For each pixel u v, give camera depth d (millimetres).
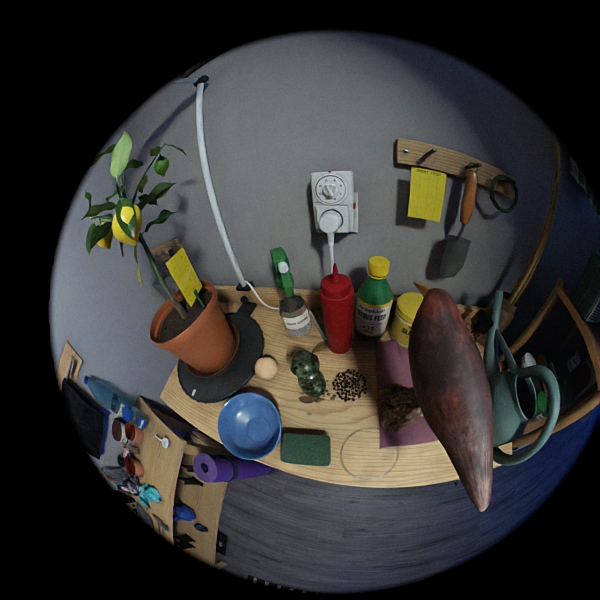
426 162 193
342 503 547
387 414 250
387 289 305
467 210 203
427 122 140
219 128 167
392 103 128
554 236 159
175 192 278
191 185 271
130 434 216
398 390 256
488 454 66
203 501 327
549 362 237
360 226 327
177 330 240
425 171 190
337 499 569
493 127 82
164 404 551
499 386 180
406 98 111
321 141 209
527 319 368
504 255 272
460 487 470
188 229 375
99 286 216
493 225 238
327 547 289
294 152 229
